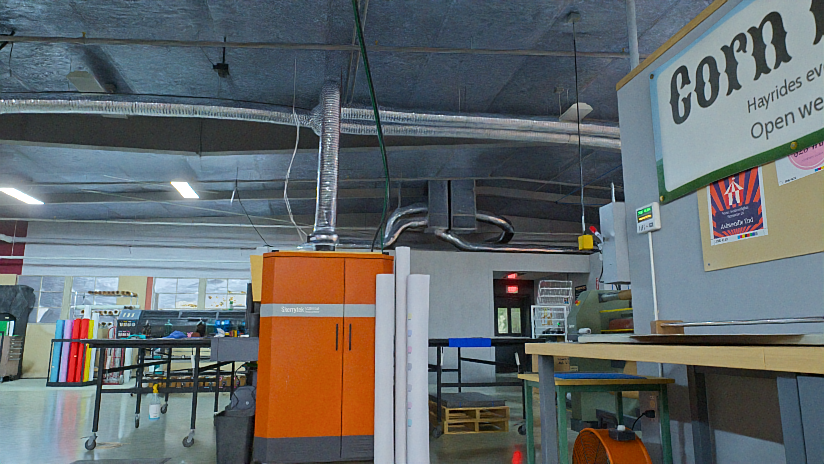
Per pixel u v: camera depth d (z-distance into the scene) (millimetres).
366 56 4245
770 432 1884
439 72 7434
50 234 14209
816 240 1726
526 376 2473
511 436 5454
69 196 11931
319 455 3959
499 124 7502
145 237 14582
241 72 7088
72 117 8024
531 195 13734
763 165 1940
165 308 14368
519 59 7213
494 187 13607
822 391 906
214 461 4360
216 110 6684
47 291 13974
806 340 1133
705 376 2204
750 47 2005
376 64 7104
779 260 1869
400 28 6300
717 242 2150
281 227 15220
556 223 16605
